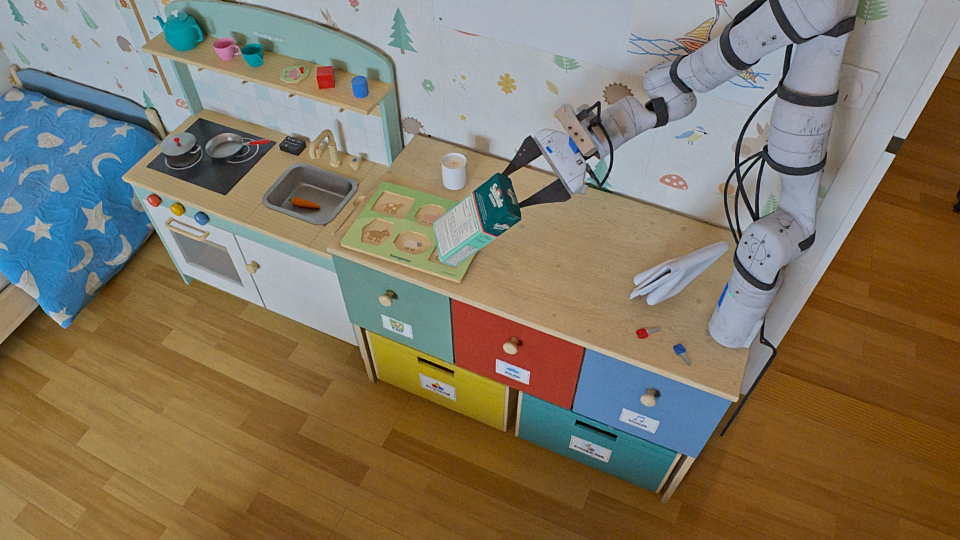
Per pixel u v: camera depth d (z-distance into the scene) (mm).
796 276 1569
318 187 1921
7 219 1956
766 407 1987
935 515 1765
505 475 1860
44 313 2207
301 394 2020
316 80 1666
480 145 1722
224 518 1778
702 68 1055
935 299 2239
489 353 1565
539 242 1529
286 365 2084
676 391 1354
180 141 1885
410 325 1630
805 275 1555
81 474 1849
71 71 2306
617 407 1499
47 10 2094
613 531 1759
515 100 1564
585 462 1824
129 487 1828
